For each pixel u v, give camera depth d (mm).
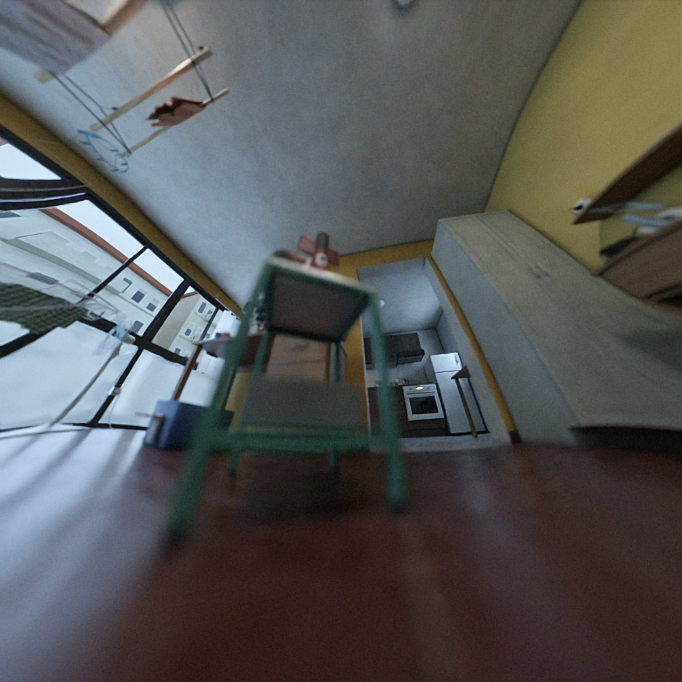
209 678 84
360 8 861
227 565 136
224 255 2415
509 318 936
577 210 922
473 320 1328
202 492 300
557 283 930
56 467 370
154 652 93
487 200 1767
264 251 2390
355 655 86
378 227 2114
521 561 137
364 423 1183
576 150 905
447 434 2502
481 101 1125
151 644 96
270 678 82
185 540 162
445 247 1620
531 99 1083
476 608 105
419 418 2665
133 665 92
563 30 945
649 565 151
